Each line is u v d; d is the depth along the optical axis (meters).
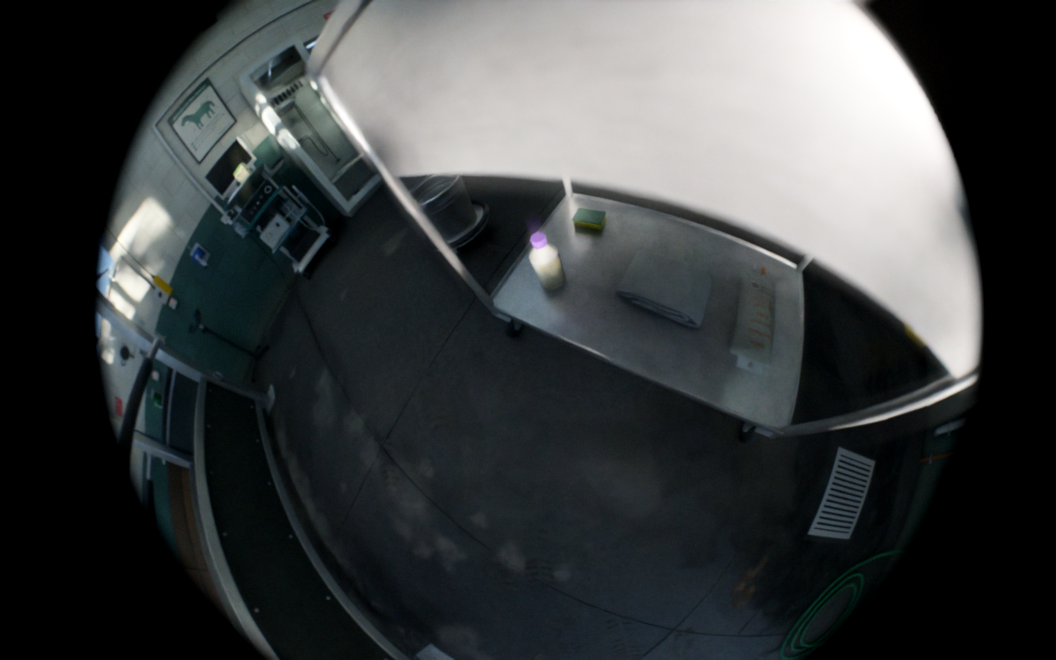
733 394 0.441
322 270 1.621
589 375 0.729
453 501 0.622
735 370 0.463
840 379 0.427
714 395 0.455
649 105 0.100
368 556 0.523
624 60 0.082
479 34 0.090
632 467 0.570
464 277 0.587
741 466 0.467
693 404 0.603
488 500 0.608
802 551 0.207
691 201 0.142
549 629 0.327
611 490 0.552
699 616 0.232
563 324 0.638
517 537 0.533
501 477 0.638
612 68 0.089
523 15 0.072
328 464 0.767
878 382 0.316
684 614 0.258
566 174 0.184
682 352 0.523
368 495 0.669
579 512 0.540
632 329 0.584
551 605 0.385
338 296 1.322
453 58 0.113
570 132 0.145
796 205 0.088
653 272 0.586
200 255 0.719
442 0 0.064
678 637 0.200
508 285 0.743
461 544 0.541
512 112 0.149
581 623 0.327
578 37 0.078
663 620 0.267
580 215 0.766
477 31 0.088
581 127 0.138
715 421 0.558
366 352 1.010
